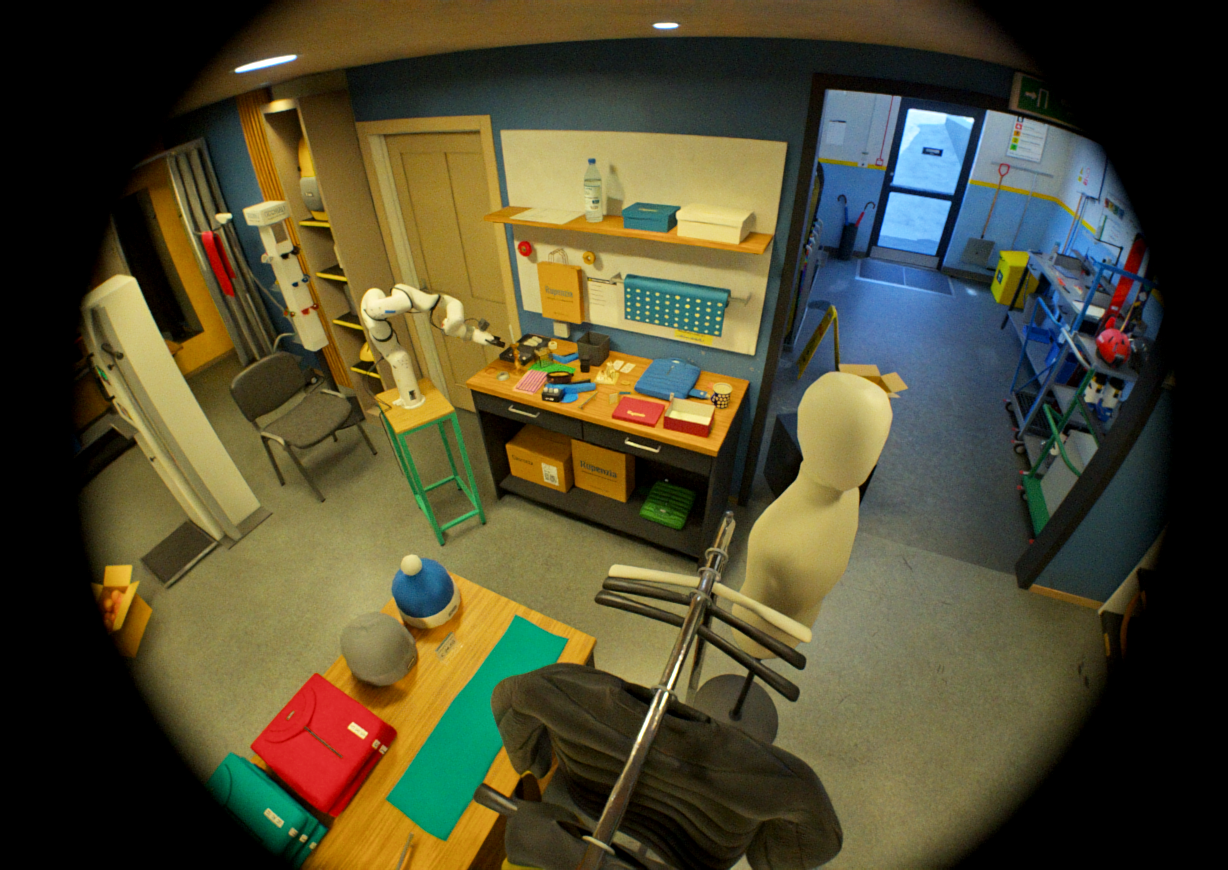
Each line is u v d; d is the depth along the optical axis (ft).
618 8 2.983
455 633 4.893
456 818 3.539
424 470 10.692
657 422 7.135
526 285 8.781
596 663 7.235
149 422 7.161
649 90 6.110
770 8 2.802
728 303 7.083
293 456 9.264
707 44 5.510
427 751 3.953
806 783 2.235
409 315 10.673
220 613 7.712
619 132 6.540
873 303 17.594
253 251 12.035
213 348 14.712
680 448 6.980
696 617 2.464
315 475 10.573
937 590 8.037
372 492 10.152
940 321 16.464
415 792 3.679
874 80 4.993
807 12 2.851
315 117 7.556
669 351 8.369
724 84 5.709
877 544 8.896
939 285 19.106
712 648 7.396
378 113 7.995
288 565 8.605
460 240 9.360
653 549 8.921
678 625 2.820
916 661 7.050
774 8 2.789
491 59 6.673
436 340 11.381
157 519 9.399
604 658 7.297
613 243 7.576
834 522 3.593
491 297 9.929
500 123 7.230
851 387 3.041
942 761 5.849
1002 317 16.870
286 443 9.120
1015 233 18.155
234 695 6.579
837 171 19.970
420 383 8.348
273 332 13.546
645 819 3.202
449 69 7.013
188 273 13.329
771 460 9.909
